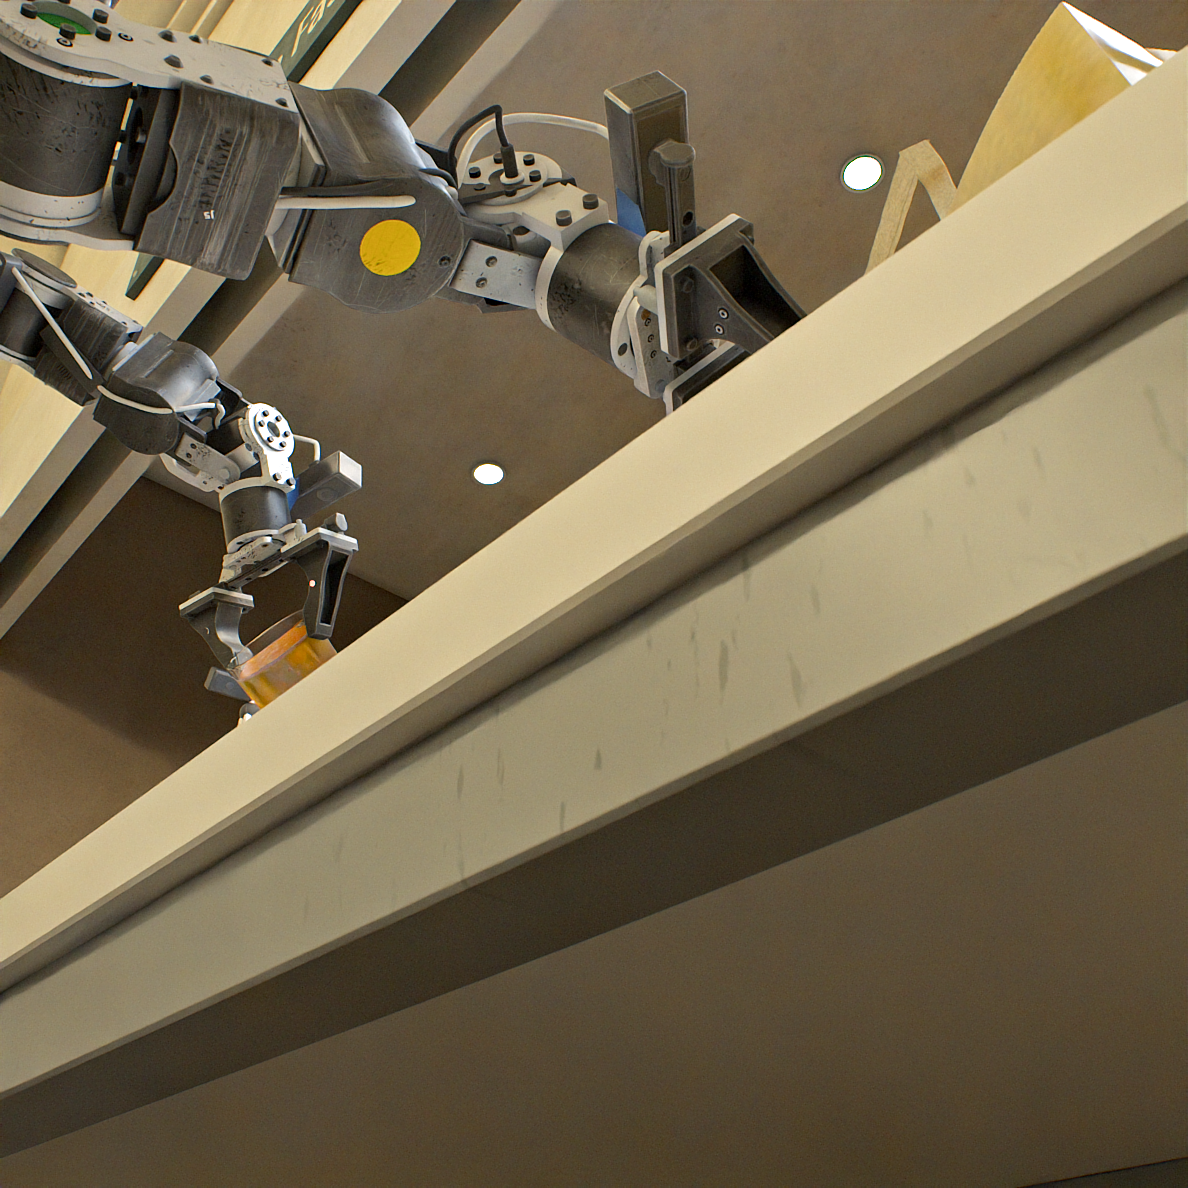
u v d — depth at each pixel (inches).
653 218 21.62
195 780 12.80
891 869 13.18
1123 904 14.35
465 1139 24.54
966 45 83.10
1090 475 6.35
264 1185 28.79
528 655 9.42
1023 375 7.06
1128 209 6.40
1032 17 81.42
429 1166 26.98
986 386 7.13
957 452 7.14
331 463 39.74
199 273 67.21
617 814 8.14
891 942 15.17
